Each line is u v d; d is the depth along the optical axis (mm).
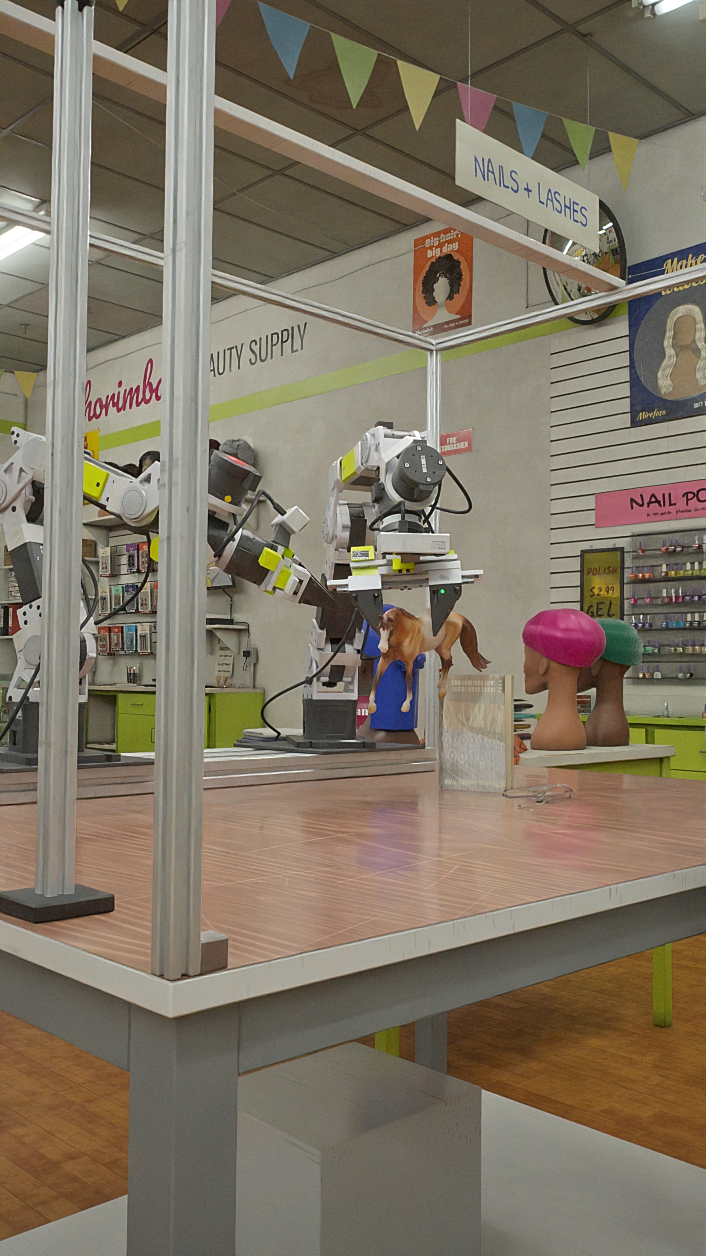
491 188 4059
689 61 4721
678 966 3821
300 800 1429
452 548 6169
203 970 600
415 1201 1337
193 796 599
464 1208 1398
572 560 5592
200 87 621
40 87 4989
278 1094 1397
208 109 619
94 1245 1473
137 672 8376
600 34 4541
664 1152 2323
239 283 1866
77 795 1417
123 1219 1543
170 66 621
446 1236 1373
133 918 734
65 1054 2885
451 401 6221
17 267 7217
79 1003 669
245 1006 630
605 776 1815
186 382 603
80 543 767
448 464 6217
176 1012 586
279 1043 647
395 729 2493
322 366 7015
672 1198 1621
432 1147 1361
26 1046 2944
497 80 4893
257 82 4919
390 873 909
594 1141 1817
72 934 687
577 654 2939
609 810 1352
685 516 5144
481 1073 2775
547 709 3007
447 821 1236
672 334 5232
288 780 1661
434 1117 1365
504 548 5907
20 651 1482
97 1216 1551
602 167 5562
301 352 7167
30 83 4956
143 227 6541
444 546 1400
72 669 760
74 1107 2535
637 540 5328
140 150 5569
